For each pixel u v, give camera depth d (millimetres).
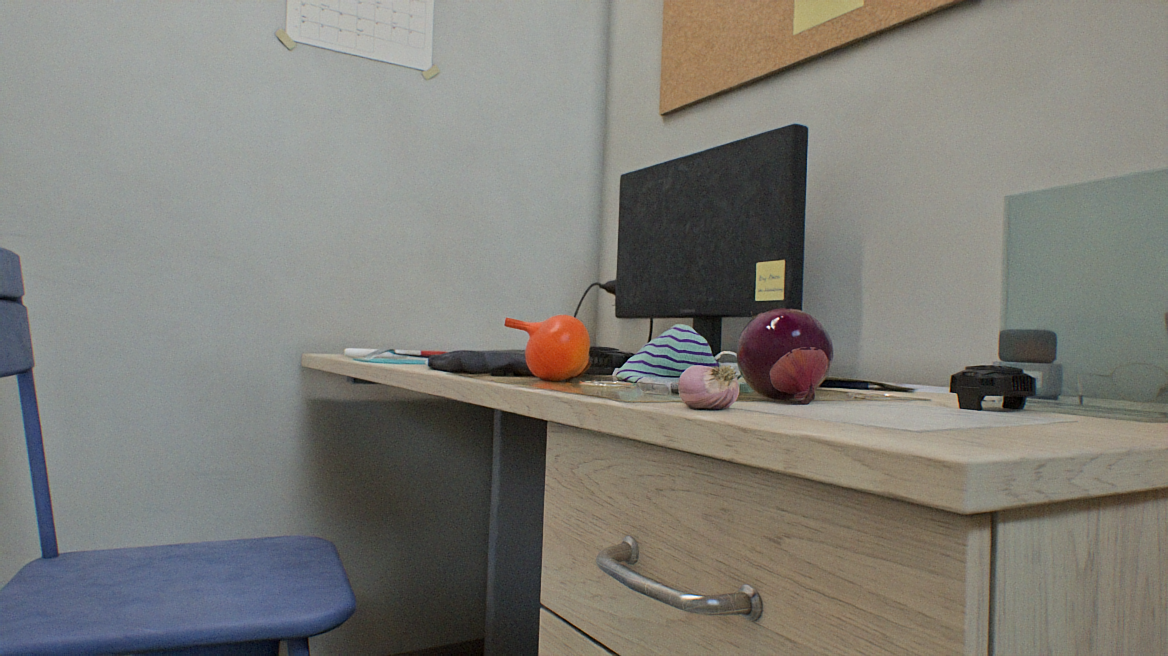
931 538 373
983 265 1074
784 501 454
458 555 1738
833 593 421
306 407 1566
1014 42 1051
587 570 634
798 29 1364
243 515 1506
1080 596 404
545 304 1849
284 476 1545
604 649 610
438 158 1708
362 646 1628
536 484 1716
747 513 479
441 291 1713
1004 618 368
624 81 1864
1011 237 1042
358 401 1620
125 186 1402
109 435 1391
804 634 437
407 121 1671
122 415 1401
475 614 1760
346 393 1607
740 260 1264
